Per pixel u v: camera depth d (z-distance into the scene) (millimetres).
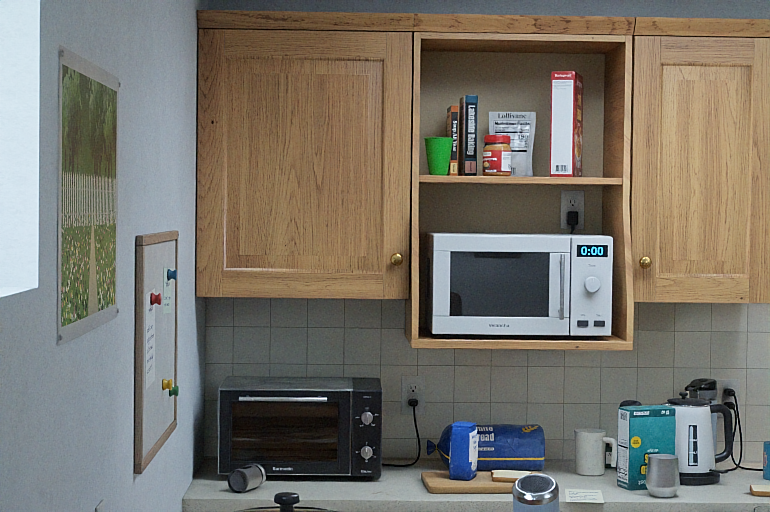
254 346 4395
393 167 4067
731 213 4097
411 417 4415
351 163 4064
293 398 3984
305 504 3798
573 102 4097
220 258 4062
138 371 2889
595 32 4068
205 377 4394
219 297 4388
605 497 3875
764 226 4100
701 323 4429
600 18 4045
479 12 4391
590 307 4014
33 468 1947
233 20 4032
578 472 4202
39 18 1951
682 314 4427
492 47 4257
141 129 2952
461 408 4418
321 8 4378
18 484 1857
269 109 4054
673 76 4083
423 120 4388
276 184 4061
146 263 2967
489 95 4391
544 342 4005
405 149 4066
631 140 4102
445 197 4397
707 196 4094
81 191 2270
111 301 2581
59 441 2126
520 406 4422
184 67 3737
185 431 3866
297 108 4056
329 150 4062
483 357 4415
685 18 4050
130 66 2790
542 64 4393
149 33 3057
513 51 4358
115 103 2602
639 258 4093
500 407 4421
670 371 4431
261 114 4053
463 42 4139
